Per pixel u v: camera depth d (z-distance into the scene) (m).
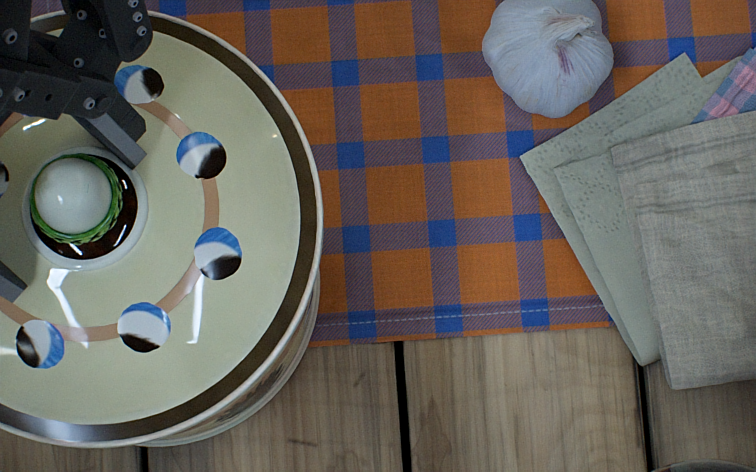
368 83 0.689
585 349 0.672
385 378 0.670
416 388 0.669
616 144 0.681
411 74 0.690
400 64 0.691
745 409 0.667
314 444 0.666
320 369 0.671
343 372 0.670
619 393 0.669
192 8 0.695
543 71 0.651
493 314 0.673
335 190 0.682
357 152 0.684
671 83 0.687
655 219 0.667
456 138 0.685
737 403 0.668
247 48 0.692
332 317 0.673
